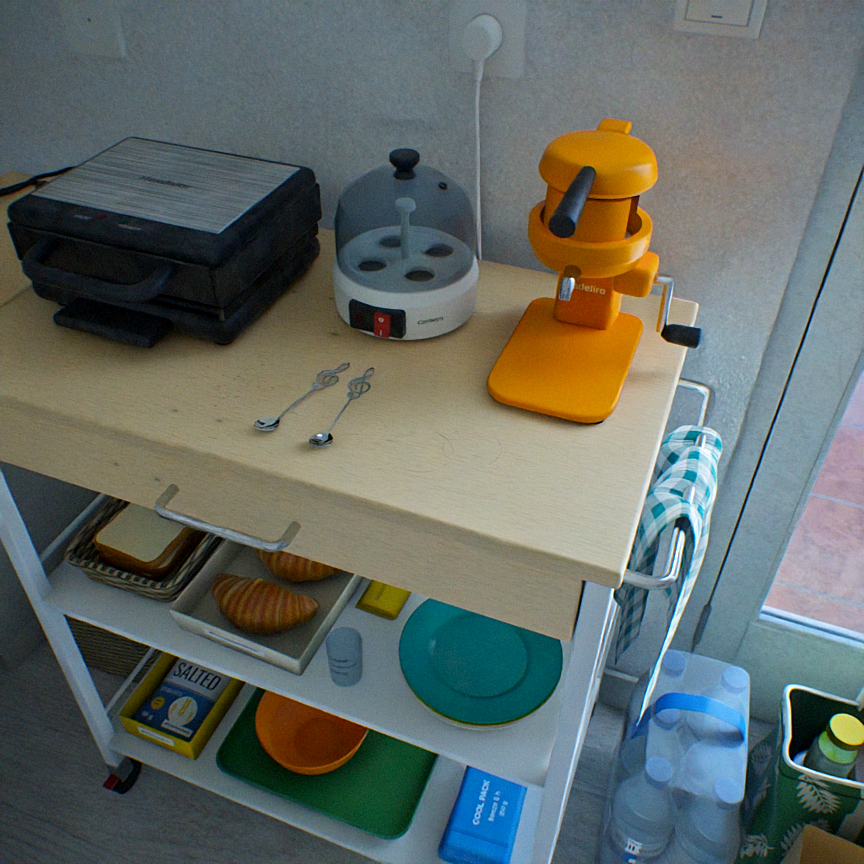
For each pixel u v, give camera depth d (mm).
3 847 1319
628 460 739
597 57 873
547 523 680
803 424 1100
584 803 1381
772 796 1164
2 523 973
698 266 970
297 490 724
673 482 813
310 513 747
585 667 733
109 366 838
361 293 844
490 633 1011
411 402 799
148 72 1086
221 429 766
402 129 1003
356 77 985
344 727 1295
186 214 826
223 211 832
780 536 1224
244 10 986
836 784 1073
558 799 885
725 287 973
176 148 952
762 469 1166
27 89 1176
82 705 1224
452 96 956
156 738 1269
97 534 1075
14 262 995
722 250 948
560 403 777
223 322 835
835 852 1097
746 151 875
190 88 1077
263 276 878
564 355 836
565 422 778
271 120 1062
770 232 916
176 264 802
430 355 858
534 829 1194
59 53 1120
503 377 807
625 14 839
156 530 1081
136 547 1058
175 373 831
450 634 1009
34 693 1527
